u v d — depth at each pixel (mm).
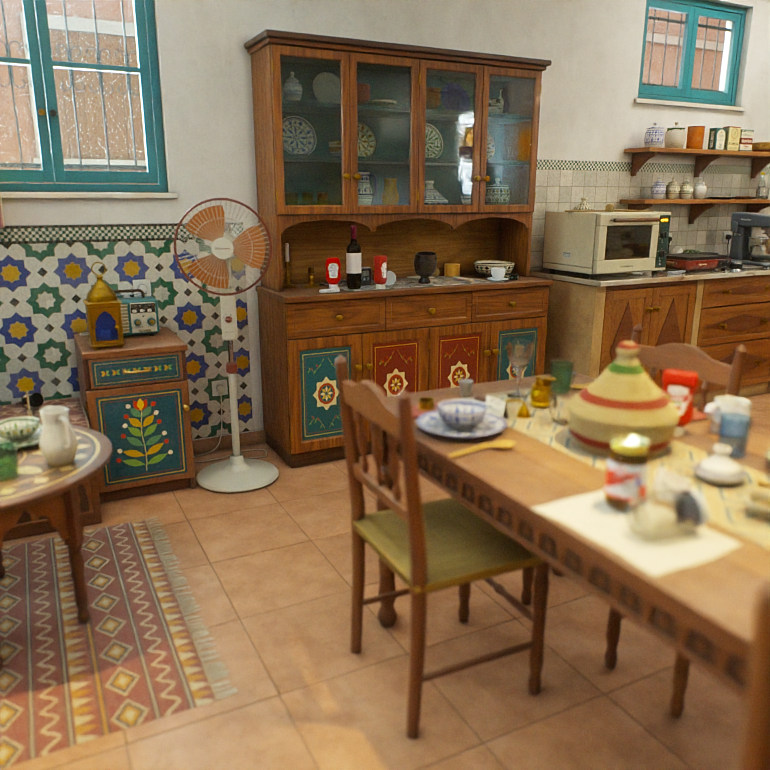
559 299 4268
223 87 3402
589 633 2235
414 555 1663
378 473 1798
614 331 4140
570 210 4131
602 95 4430
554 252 4318
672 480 1445
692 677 2032
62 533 2158
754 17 4858
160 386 3125
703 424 1921
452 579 1722
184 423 3214
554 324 4335
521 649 1894
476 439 1798
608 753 1754
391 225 3966
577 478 1552
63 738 1791
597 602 2406
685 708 1909
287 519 3013
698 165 4901
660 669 2066
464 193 3927
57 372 3361
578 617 2320
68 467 2111
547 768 1707
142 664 2072
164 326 3538
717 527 1325
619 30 4373
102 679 2007
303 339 3406
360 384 1766
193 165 3423
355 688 1982
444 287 3674
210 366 3693
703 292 4396
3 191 3134
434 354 3768
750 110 5050
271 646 2166
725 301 4508
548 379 2035
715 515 1370
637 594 1248
